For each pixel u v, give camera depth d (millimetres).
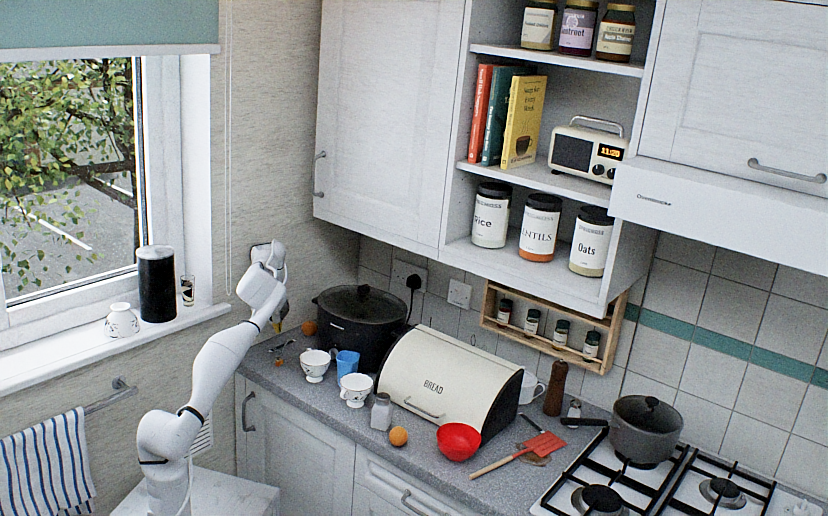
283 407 1968
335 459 1878
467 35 1601
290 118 1985
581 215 1646
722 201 1224
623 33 1470
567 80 1792
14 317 1617
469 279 2168
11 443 1466
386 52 1761
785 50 1205
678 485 1627
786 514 1576
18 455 1499
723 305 1693
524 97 1654
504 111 1680
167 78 1759
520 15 1767
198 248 1928
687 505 1570
